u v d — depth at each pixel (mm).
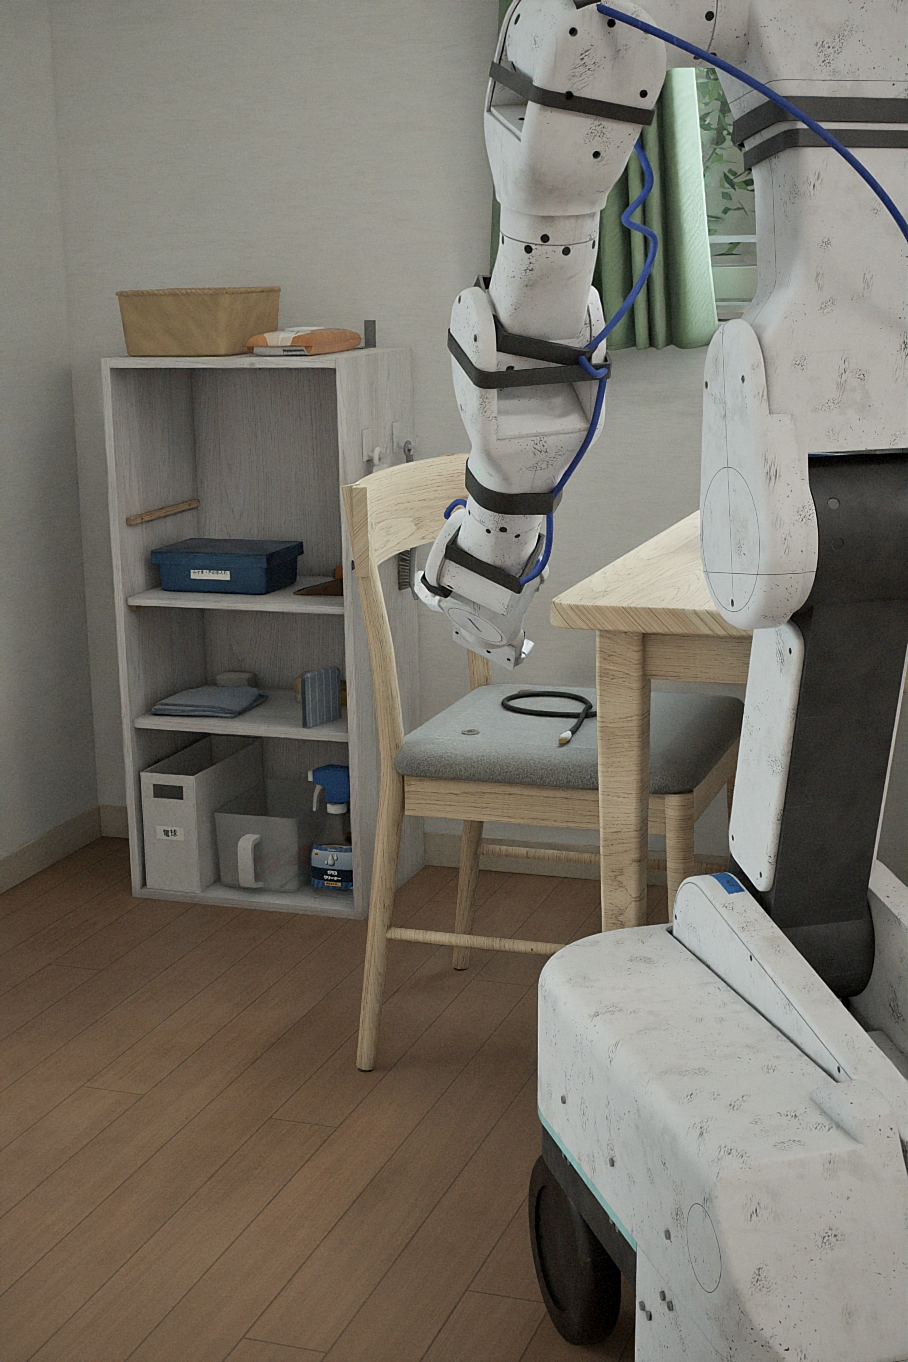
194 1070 2545
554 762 2352
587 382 1780
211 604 3087
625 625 1904
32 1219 2159
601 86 1570
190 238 3281
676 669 1959
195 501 3329
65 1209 2180
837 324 1629
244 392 3288
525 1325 1925
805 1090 1557
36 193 3273
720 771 2515
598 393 1767
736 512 1659
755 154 1668
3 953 2989
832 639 1688
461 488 2709
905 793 3075
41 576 3353
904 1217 1451
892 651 1710
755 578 1631
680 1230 1496
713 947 1822
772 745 1755
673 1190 1505
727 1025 1690
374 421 3040
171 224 3288
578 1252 1809
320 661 3347
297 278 3233
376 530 2451
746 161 1689
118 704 3522
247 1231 2122
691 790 2327
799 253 1625
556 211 1638
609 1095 1642
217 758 3437
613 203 2954
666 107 2893
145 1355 1886
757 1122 1502
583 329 1753
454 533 1944
